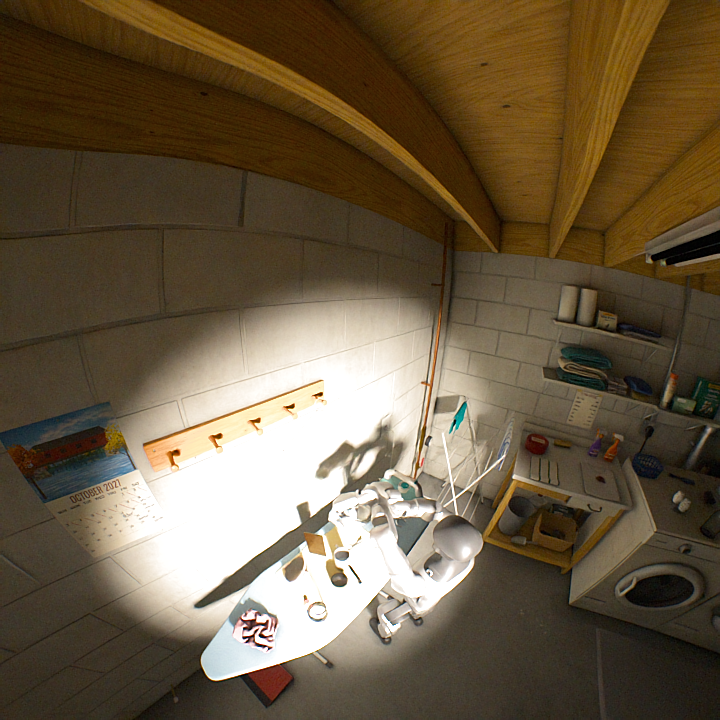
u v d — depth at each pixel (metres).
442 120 0.510
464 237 1.638
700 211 0.195
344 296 0.876
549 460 1.223
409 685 0.477
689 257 0.287
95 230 0.240
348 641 0.743
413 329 1.401
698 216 0.191
